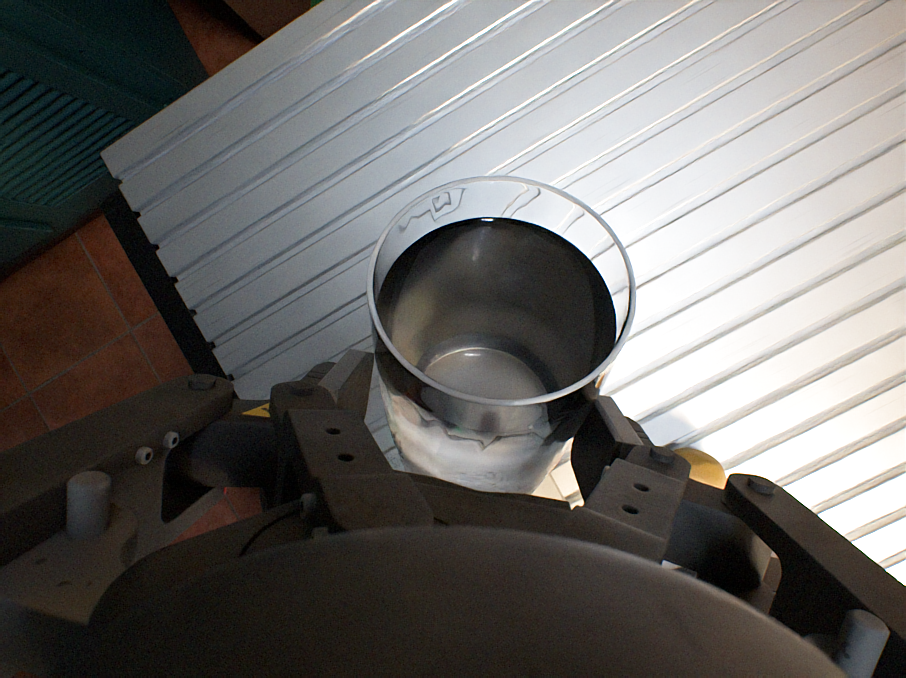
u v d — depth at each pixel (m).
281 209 0.583
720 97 0.524
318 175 0.569
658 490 0.092
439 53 0.546
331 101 0.561
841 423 0.538
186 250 0.591
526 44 0.537
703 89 0.524
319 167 0.568
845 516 0.545
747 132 0.524
